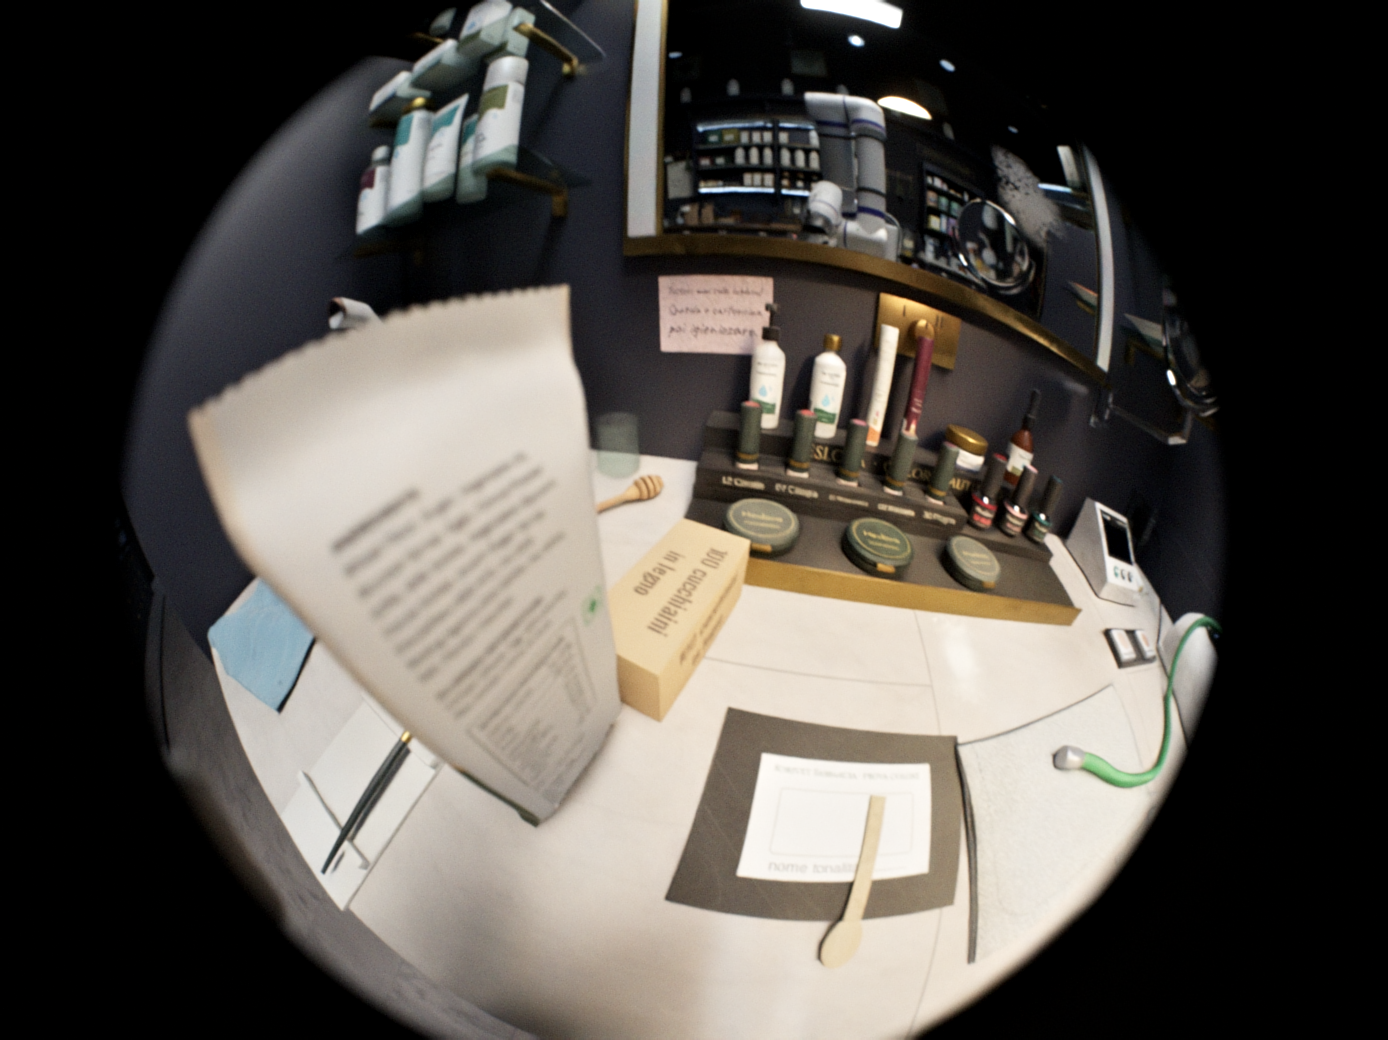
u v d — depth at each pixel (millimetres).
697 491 325
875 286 267
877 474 315
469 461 51
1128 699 88
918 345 254
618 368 395
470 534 52
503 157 171
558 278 343
